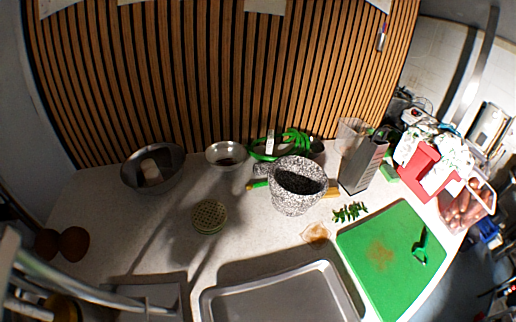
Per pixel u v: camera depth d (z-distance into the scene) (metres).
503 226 0.824
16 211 0.373
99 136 0.501
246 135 0.740
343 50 0.590
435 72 1.774
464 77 1.305
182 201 0.452
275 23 0.467
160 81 0.479
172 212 0.419
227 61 0.514
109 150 0.549
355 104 0.814
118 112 0.479
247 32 0.466
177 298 0.246
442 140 0.406
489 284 0.525
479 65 0.742
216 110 0.621
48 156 0.414
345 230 0.428
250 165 0.606
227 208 0.456
